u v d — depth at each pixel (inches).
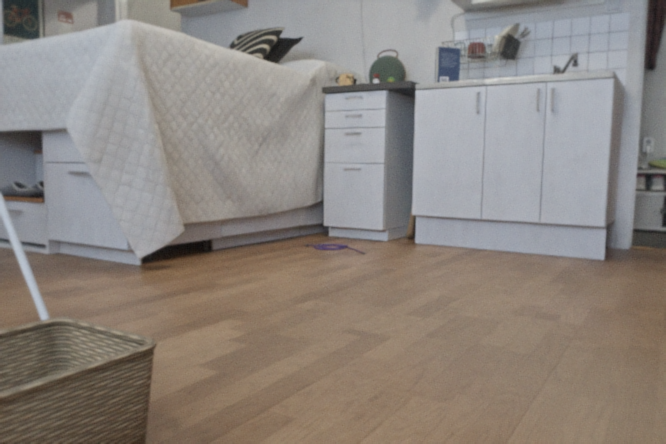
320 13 160.97
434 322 62.53
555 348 54.05
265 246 119.45
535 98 110.04
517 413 39.49
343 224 133.56
